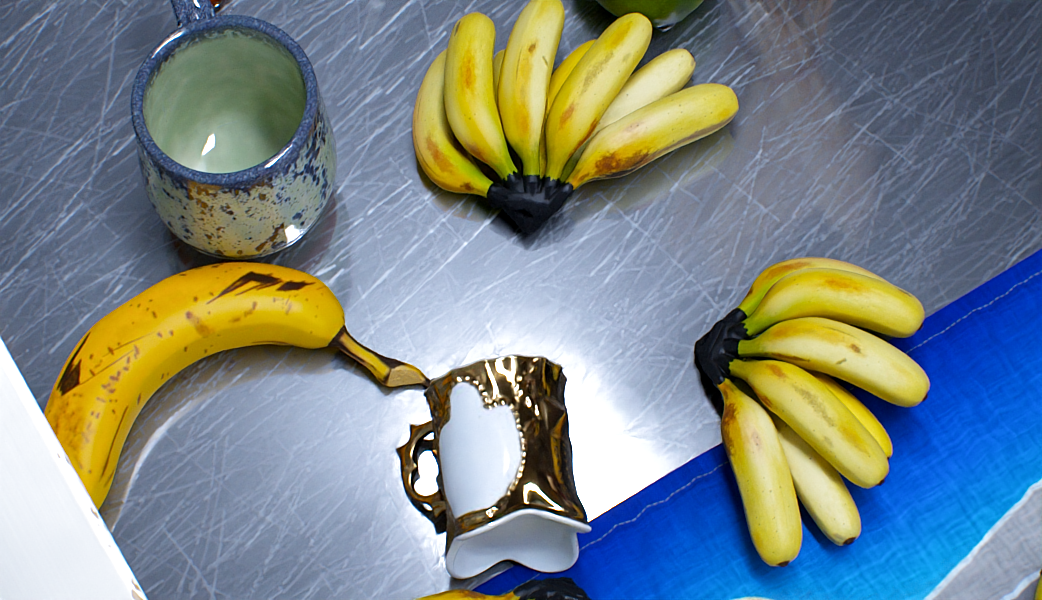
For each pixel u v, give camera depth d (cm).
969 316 131.3
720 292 132.1
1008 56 136.5
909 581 126.5
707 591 126.6
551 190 131.9
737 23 137.5
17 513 42.1
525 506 122.3
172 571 127.5
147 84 126.5
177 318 128.1
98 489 126.6
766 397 126.1
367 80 136.7
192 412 130.4
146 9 138.5
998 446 128.8
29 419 42.6
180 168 124.4
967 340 130.8
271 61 129.7
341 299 132.4
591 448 129.4
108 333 127.9
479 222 133.7
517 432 123.5
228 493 128.9
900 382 125.4
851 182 134.1
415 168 134.9
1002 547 127.0
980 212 133.4
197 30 127.2
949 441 129.0
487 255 133.1
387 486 128.9
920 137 134.9
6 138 136.0
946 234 133.0
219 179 124.2
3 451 42.4
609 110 133.6
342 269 133.0
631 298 132.1
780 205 133.8
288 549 127.8
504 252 133.1
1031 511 127.6
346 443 129.7
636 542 127.5
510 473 122.6
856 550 127.1
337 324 129.9
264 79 131.9
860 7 137.7
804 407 125.0
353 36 137.6
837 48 136.8
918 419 129.4
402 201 134.2
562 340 131.4
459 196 134.3
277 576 127.3
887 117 135.4
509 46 132.7
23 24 138.3
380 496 128.7
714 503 128.1
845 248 132.8
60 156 135.5
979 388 129.9
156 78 127.6
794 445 126.9
